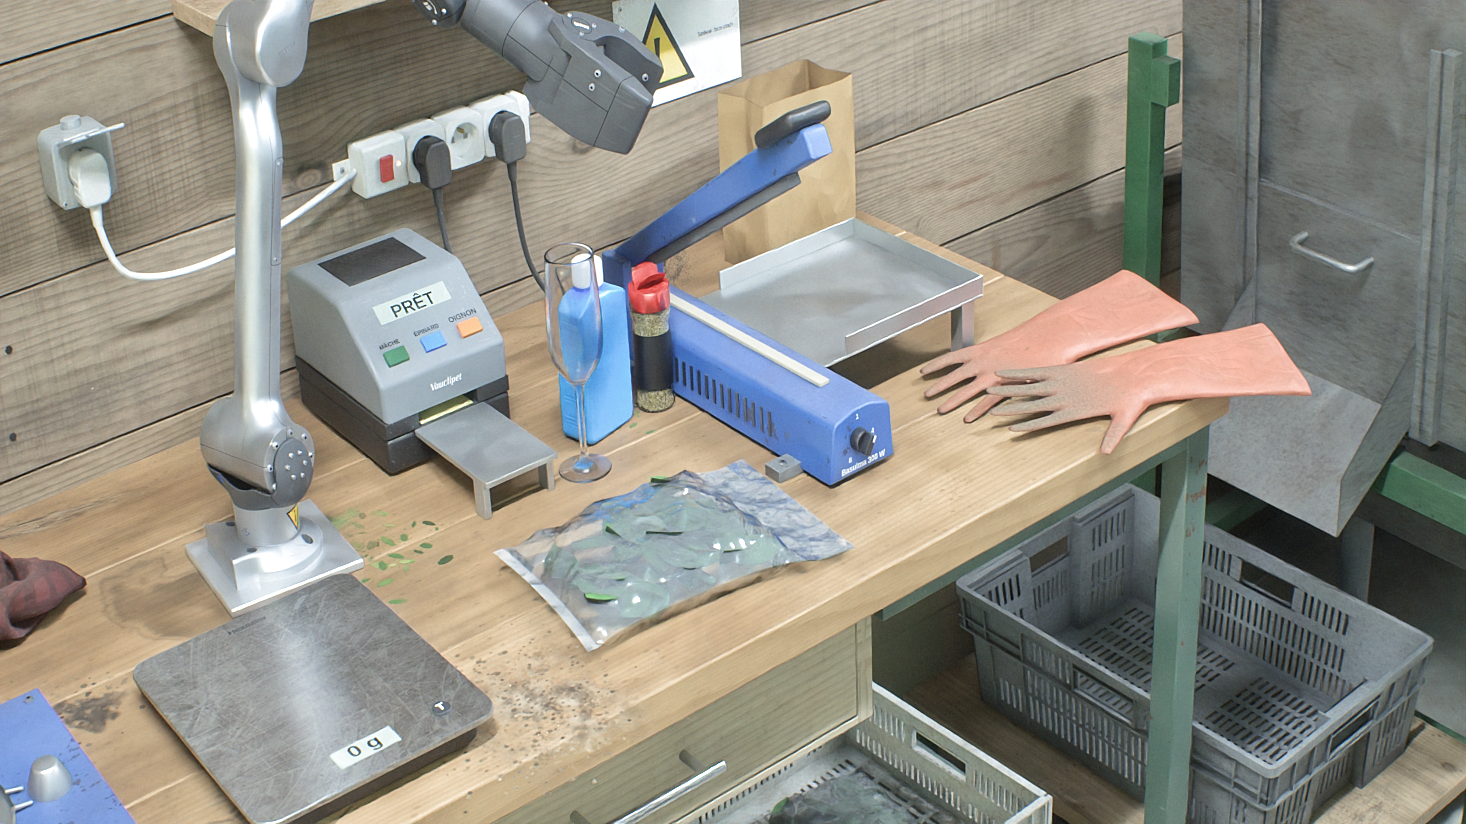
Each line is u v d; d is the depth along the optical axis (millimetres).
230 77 1854
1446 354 2760
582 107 2005
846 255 2409
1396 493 2829
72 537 2065
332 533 2029
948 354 2276
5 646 1892
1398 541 3683
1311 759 2605
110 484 2160
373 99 2279
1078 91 3072
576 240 2525
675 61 2544
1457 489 2751
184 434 2239
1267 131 2905
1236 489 3542
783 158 2033
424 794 1674
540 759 1719
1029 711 2917
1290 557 3659
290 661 1795
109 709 1795
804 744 1998
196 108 2138
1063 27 3008
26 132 2018
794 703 1971
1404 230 2755
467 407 2178
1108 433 2122
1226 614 3047
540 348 2392
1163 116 3045
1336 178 2826
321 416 2251
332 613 1860
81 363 2130
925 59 2836
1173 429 2193
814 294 2319
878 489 2069
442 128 2303
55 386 2117
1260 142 2922
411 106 2315
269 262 1895
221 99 2155
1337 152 2810
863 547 1975
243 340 1910
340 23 2224
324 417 2243
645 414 2236
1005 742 2914
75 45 2028
